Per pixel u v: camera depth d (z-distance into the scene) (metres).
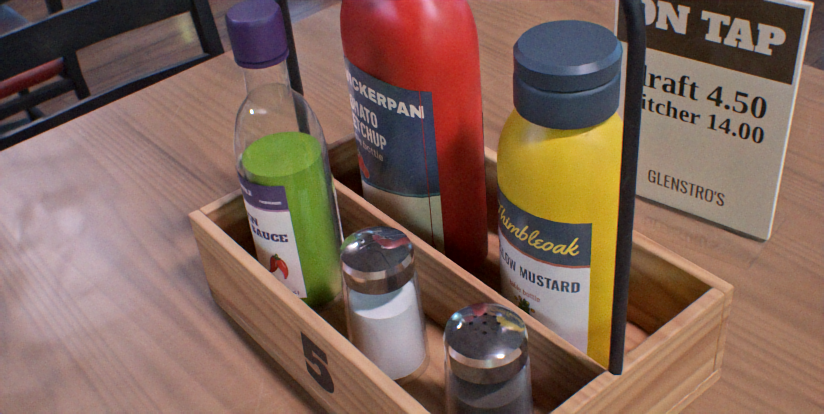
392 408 0.399
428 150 0.473
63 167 0.671
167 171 0.656
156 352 0.515
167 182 0.646
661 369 0.418
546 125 0.387
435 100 0.455
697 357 0.439
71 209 0.629
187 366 0.505
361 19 0.458
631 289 0.481
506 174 0.415
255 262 0.472
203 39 1.076
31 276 0.576
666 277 0.455
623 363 0.399
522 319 0.434
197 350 0.514
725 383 0.466
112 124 0.713
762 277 0.524
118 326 0.534
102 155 0.680
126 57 2.457
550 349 0.425
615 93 0.386
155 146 0.684
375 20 0.450
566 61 0.373
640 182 0.578
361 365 0.411
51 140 0.702
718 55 0.499
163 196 0.633
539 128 0.396
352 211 0.525
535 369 0.444
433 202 0.493
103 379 0.502
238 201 0.520
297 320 0.445
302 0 2.648
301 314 0.440
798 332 0.489
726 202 0.545
